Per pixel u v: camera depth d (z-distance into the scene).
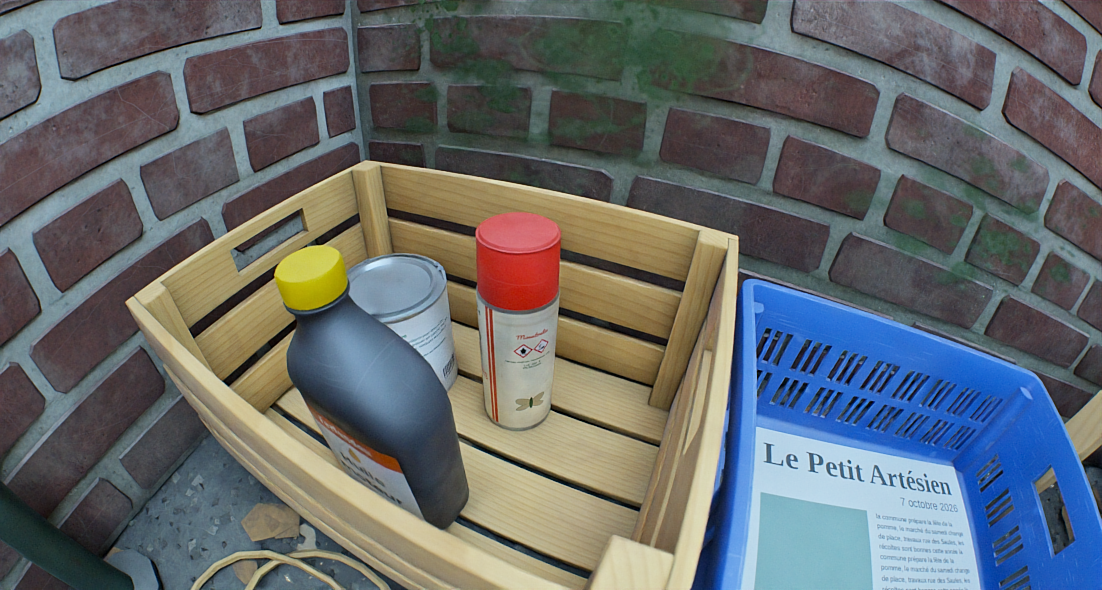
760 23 0.266
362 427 0.210
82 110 0.161
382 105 0.446
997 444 0.266
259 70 0.310
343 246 0.434
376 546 0.180
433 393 0.235
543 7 0.326
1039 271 0.234
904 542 0.246
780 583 0.241
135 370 0.262
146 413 0.279
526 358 0.331
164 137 0.245
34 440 0.158
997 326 0.287
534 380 0.352
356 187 0.419
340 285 0.207
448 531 0.306
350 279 0.377
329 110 0.419
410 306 0.347
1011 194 0.221
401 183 0.421
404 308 0.343
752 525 0.285
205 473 0.325
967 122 0.218
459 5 0.348
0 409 0.127
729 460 0.213
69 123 0.154
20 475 0.137
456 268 0.458
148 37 0.190
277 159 0.373
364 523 0.148
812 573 0.243
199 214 0.305
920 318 0.338
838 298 0.373
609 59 0.334
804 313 0.325
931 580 0.209
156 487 0.289
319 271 0.196
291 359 0.223
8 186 0.118
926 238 0.292
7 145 0.108
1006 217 0.236
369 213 0.433
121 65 0.180
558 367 0.463
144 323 0.200
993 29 0.158
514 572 0.119
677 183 0.381
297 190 0.414
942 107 0.226
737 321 0.312
